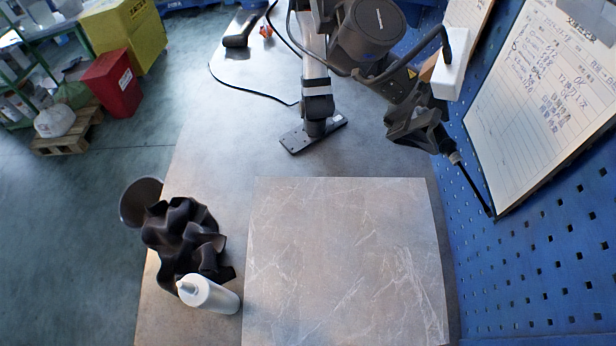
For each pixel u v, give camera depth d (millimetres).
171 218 532
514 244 341
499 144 360
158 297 490
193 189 637
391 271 535
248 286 516
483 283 414
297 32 1046
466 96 490
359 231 584
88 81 1526
